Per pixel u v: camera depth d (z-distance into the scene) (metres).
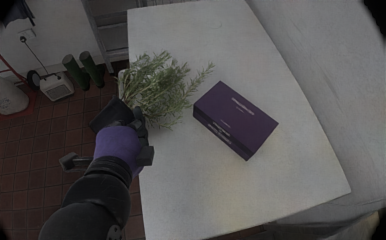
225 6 0.900
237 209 0.486
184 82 0.673
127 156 0.250
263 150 0.561
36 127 1.528
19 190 1.281
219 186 0.512
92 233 0.141
